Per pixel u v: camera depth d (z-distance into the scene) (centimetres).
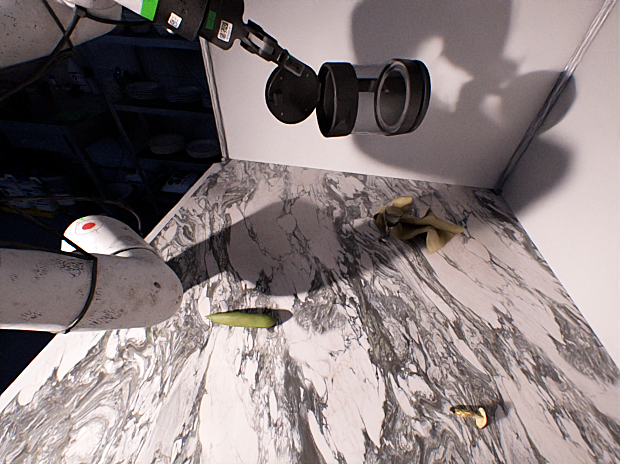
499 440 51.0
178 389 55.2
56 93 193.2
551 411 55.1
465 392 57.1
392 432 51.3
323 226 95.8
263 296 72.9
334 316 69.2
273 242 88.7
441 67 93.2
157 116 211.4
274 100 49.6
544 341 66.5
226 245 86.7
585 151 78.6
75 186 211.0
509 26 83.5
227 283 75.6
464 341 65.6
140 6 33.2
